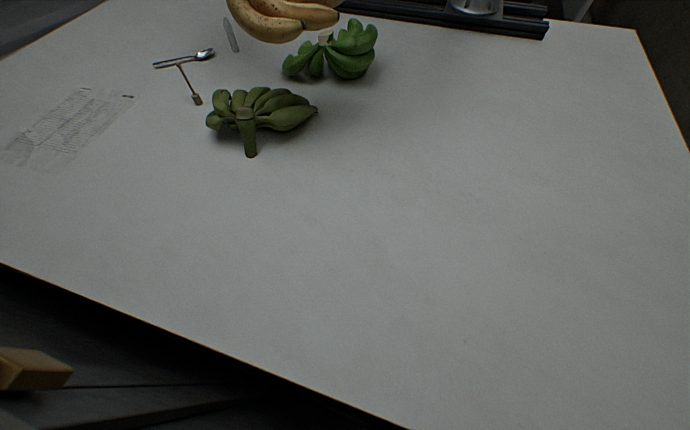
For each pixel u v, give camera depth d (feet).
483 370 1.292
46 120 2.290
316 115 2.277
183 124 2.241
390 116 2.258
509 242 1.641
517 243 1.636
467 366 1.302
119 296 1.502
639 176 1.891
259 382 2.592
